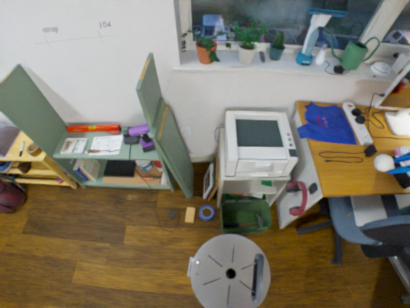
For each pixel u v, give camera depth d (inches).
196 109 51.78
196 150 67.01
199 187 66.61
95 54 38.49
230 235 35.53
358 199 43.77
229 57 42.97
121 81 44.46
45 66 40.15
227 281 31.34
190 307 47.78
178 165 51.33
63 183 64.13
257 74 42.55
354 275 50.56
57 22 32.55
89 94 47.42
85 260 53.56
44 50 36.99
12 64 39.27
